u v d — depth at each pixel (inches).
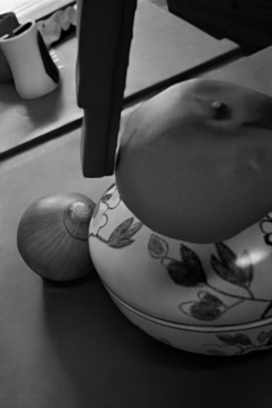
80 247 11.75
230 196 5.20
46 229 11.86
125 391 10.36
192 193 5.31
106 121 5.39
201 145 5.18
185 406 9.54
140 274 8.44
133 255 8.66
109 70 4.79
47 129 28.80
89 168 6.14
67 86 33.37
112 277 9.02
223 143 5.13
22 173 19.53
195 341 8.45
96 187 16.49
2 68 38.89
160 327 8.68
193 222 5.54
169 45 30.94
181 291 7.88
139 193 5.82
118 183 6.27
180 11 52.11
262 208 5.43
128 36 4.49
